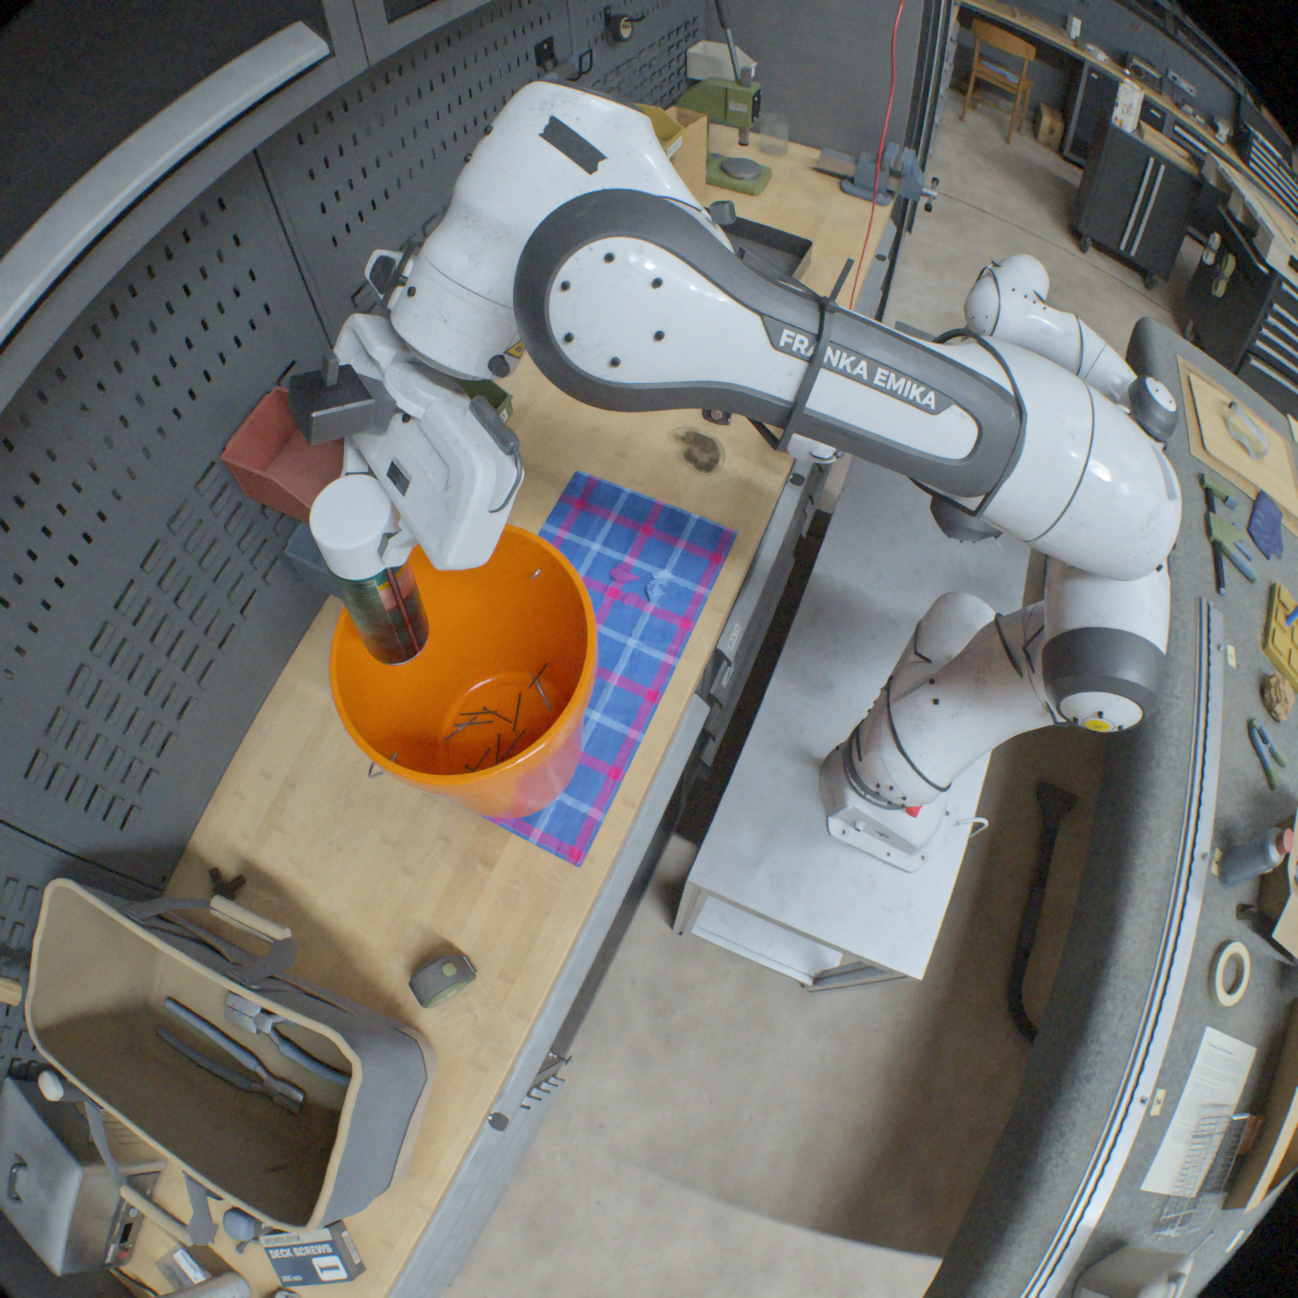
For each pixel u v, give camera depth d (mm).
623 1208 1443
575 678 863
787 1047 1586
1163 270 2522
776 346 294
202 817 921
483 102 854
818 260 1308
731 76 1315
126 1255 597
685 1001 1655
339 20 385
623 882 1006
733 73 1305
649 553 1041
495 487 419
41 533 536
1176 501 342
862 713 1124
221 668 872
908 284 2641
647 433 1133
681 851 1808
